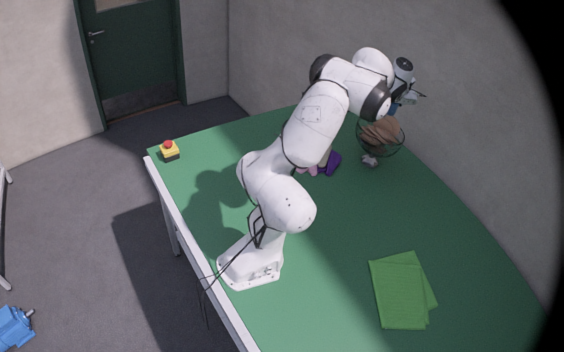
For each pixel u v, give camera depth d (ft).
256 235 2.596
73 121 9.108
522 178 2.760
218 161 4.393
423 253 3.330
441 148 4.154
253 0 7.249
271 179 2.388
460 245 3.365
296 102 7.640
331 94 1.941
